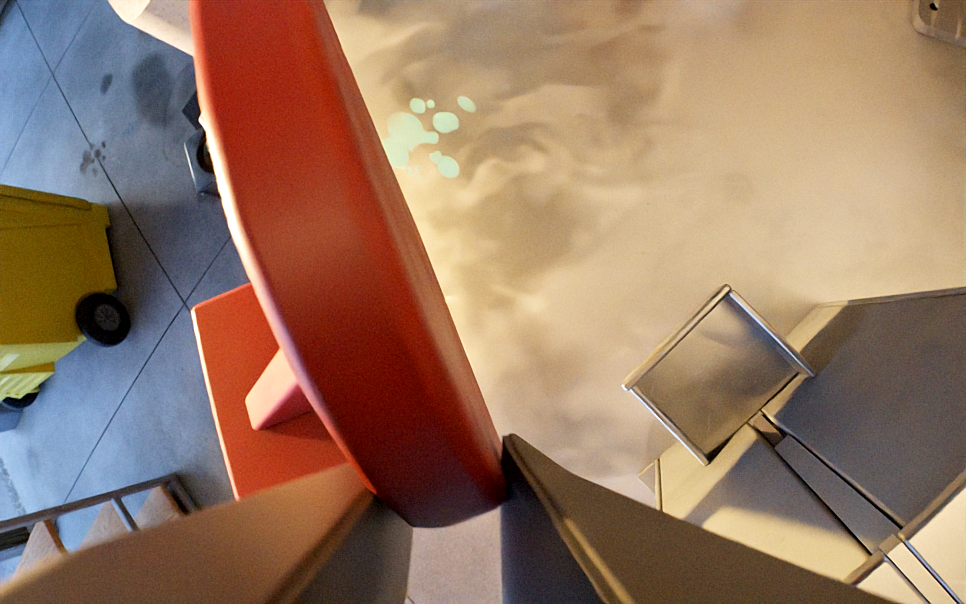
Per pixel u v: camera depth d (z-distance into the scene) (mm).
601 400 303
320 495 52
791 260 271
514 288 322
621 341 300
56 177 1876
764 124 277
